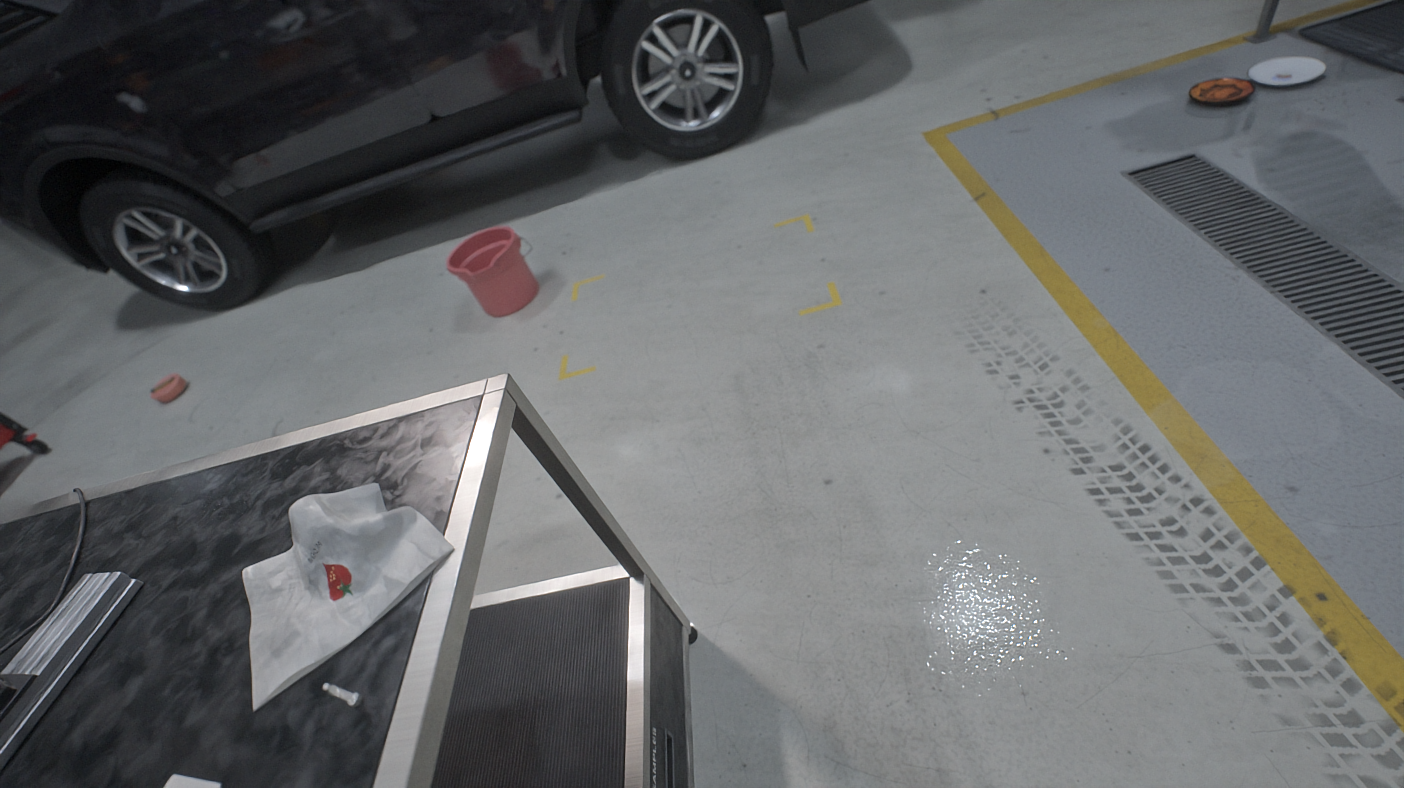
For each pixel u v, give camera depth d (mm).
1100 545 1209
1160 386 1409
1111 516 1238
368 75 2589
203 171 2831
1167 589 1122
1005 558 1245
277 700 531
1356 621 1009
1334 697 953
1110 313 1596
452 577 568
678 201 2743
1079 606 1145
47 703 603
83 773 539
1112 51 2525
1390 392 1247
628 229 2700
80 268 5053
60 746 567
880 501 1418
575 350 2188
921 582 1262
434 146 2865
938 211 2121
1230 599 1080
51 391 3385
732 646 1286
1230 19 2425
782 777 1097
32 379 3601
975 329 1696
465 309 2636
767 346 1901
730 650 1282
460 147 2874
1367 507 1118
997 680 1102
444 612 543
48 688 606
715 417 1757
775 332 1935
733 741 1161
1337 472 1173
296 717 514
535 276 2654
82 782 532
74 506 856
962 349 1660
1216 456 1262
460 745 979
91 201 2925
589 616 1069
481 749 964
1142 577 1148
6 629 711
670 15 2516
